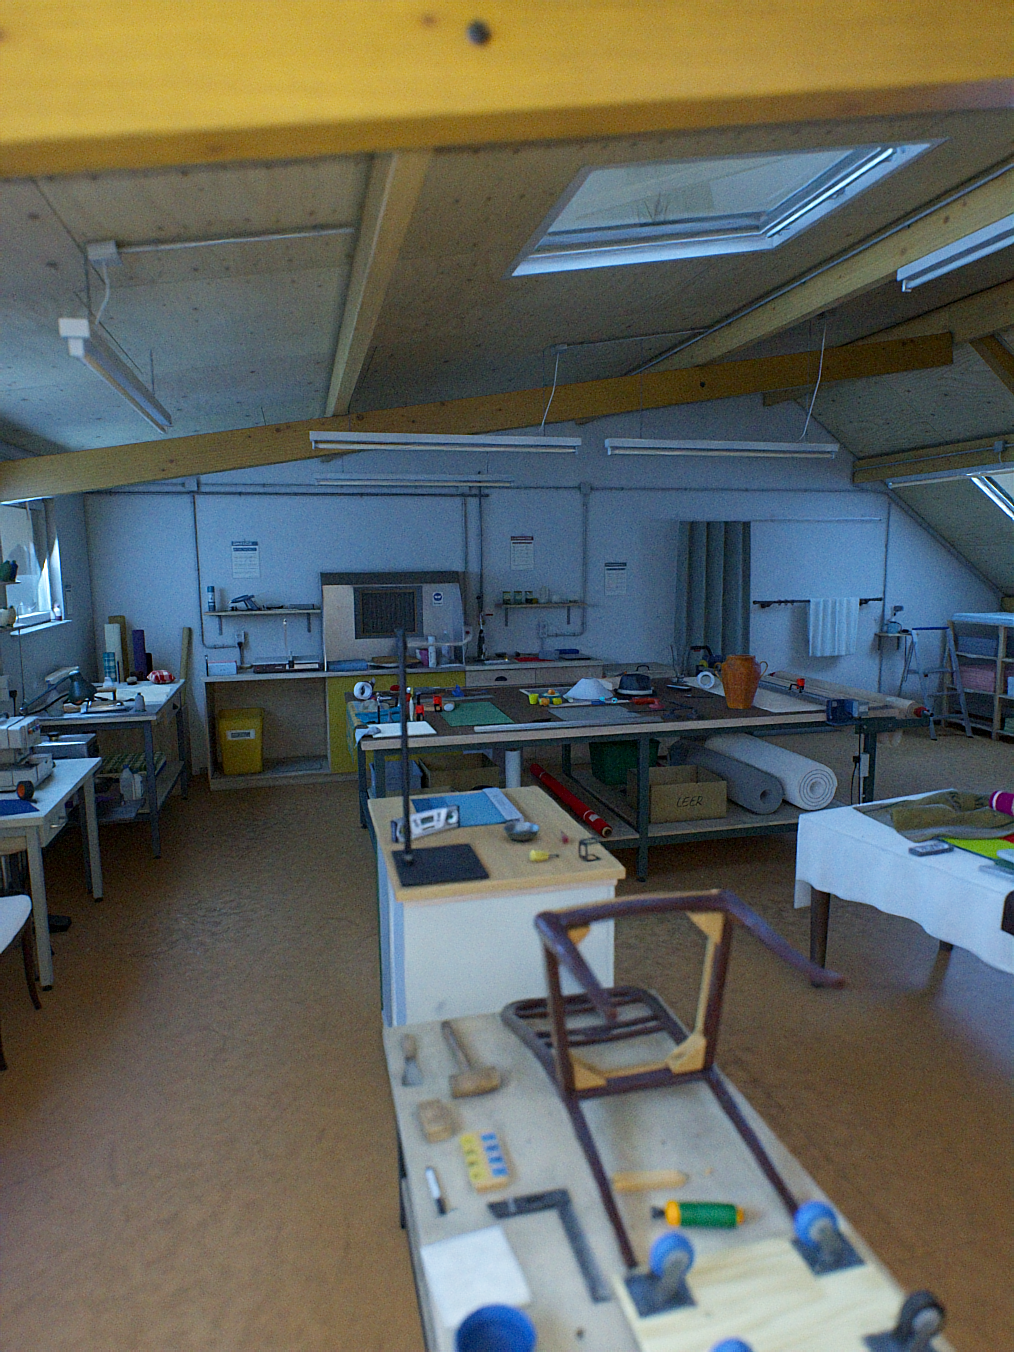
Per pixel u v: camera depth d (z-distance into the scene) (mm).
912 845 3058
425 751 4231
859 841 3152
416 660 6812
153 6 1008
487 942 2322
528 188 2423
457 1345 1282
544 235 2989
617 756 5527
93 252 2283
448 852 2494
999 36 1278
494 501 7325
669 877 4685
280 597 7005
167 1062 3011
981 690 8167
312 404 5284
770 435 7864
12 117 990
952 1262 2127
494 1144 1748
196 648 6902
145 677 6495
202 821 5779
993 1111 2699
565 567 7564
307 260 2703
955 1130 2612
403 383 5104
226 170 2002
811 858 3401
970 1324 1956
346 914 4245
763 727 4678
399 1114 1874
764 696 5209
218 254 2523
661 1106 1891
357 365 3473
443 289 3281
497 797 3034
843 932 3983
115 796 5330
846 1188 2379
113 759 5904
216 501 6781
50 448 5262
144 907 4357
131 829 5623
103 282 2592
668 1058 1885
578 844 2580
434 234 2665
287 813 5939
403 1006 2486
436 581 6897
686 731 4567
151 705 5157
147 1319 1992
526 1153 1747
